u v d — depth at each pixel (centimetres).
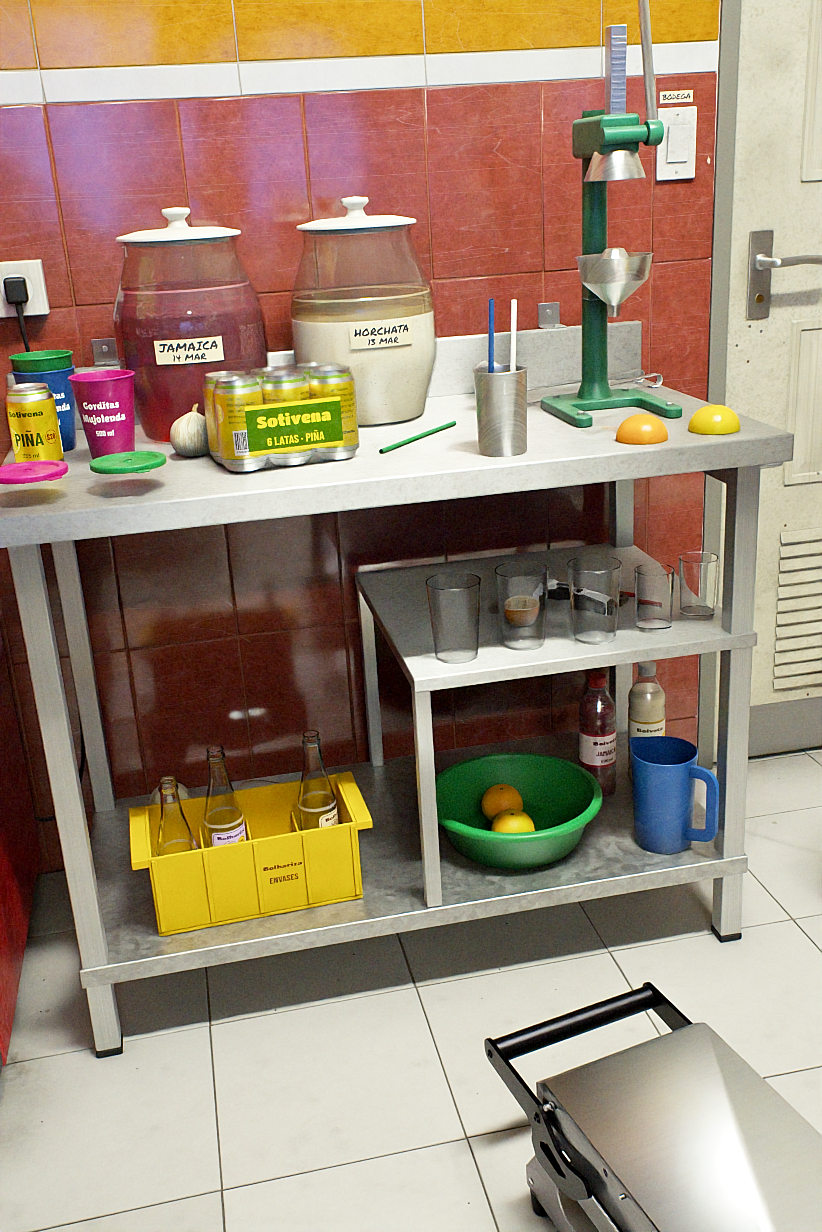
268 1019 185.8
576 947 198.4
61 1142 164.6
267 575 219.7
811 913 203.8
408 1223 148.5
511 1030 180.2
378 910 183.6
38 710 160.3
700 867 190.9
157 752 226.6
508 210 207.4
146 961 175.6
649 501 230.9
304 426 162.0
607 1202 129.0
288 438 161.7
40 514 148.5
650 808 191.5
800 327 225.5
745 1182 123.9
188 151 193.9
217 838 188.2
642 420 165.7
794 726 255.1
